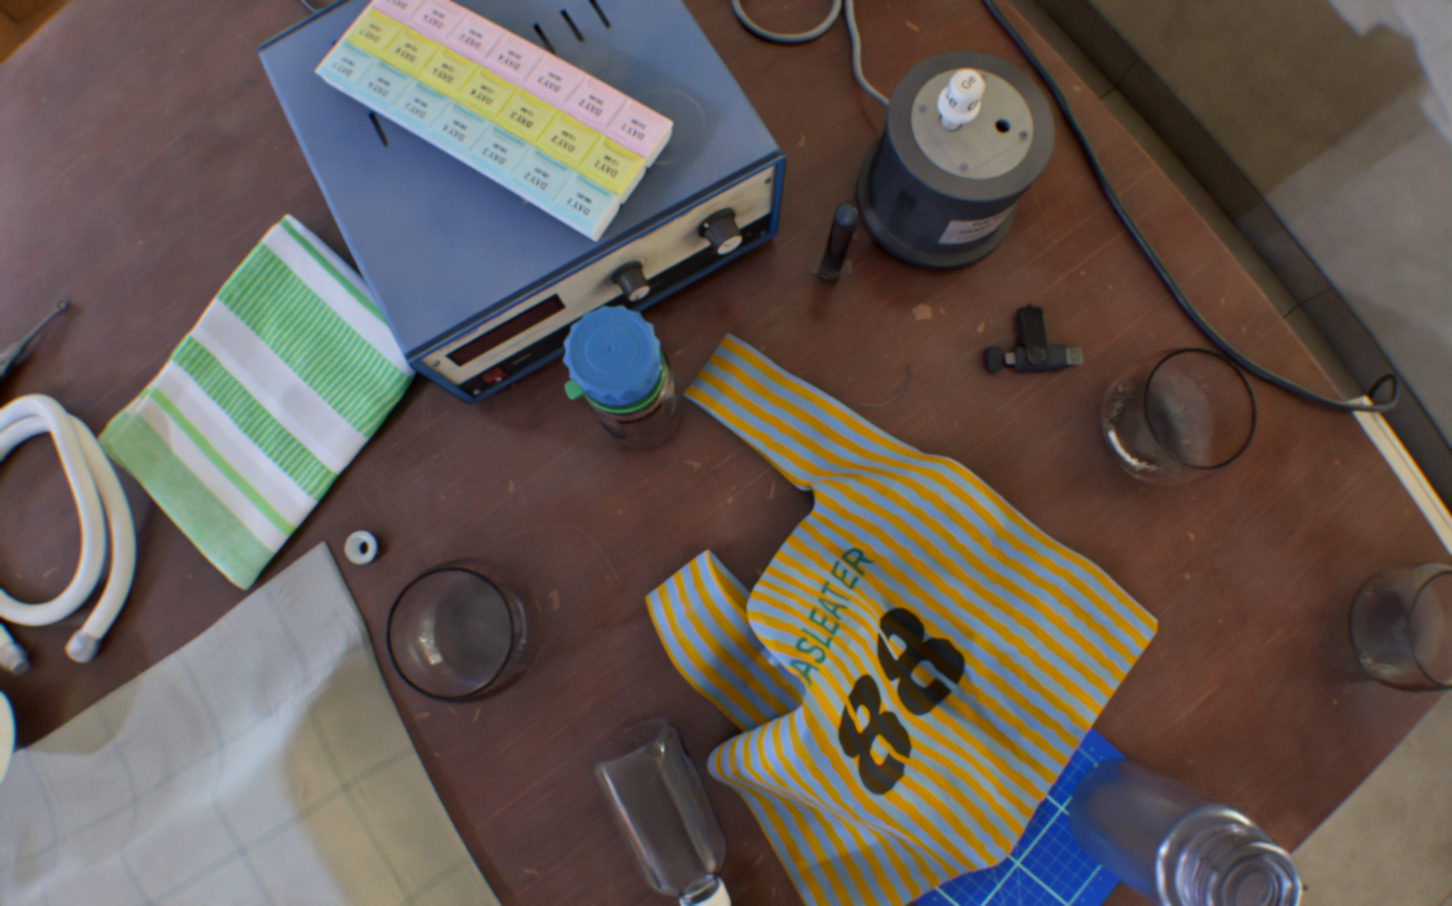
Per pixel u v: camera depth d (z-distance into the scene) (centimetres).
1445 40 92.7
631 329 43.0
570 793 53.5
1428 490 59.7
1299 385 57.5
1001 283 58.3
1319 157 126.3
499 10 47.8
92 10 61.7
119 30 61.3
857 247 58.6
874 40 60.9
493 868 52.8
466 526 55.8
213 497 55.0
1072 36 157.1
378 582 55.3
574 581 55.4
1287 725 54.2
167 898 48.0
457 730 54.0
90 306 57.9
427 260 45.6
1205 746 54.0
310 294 56.2
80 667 54.3
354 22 47.8
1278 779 53.7
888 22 61.1
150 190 59.2
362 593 55.2
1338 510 56.2
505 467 56.4
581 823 53.3
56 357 57.4
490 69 45.1
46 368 57.3
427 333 45.1
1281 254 146.8
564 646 54.8
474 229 45.9
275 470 55.4
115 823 51.3
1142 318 58.0
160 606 54.9
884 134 51.5
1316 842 137.6
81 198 59.1
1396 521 56.2
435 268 45.6
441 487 56.2
